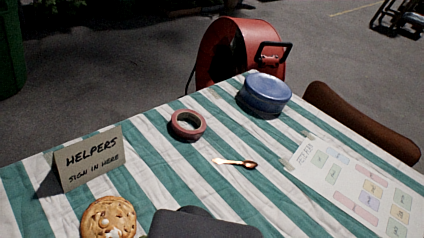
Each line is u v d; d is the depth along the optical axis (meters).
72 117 1.728
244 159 0.674
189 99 0.833
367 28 4.224
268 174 0.648
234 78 0.973
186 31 3.063
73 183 0.537
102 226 0.471
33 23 2.645
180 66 2.435
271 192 0.608
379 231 0.571
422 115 2.415
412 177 0.715
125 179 0.576
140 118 0.732
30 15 2.771
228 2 3.920
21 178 0.541
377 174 0.701
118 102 1.913
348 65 3.017
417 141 2.097
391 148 0.807
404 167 0.741
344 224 0.572
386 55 3.438
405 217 0.608
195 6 3.621
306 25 3.882
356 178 0.679
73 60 2.243
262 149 0.711
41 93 1.861
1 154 1.433
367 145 0.791
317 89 0.972
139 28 2.932
